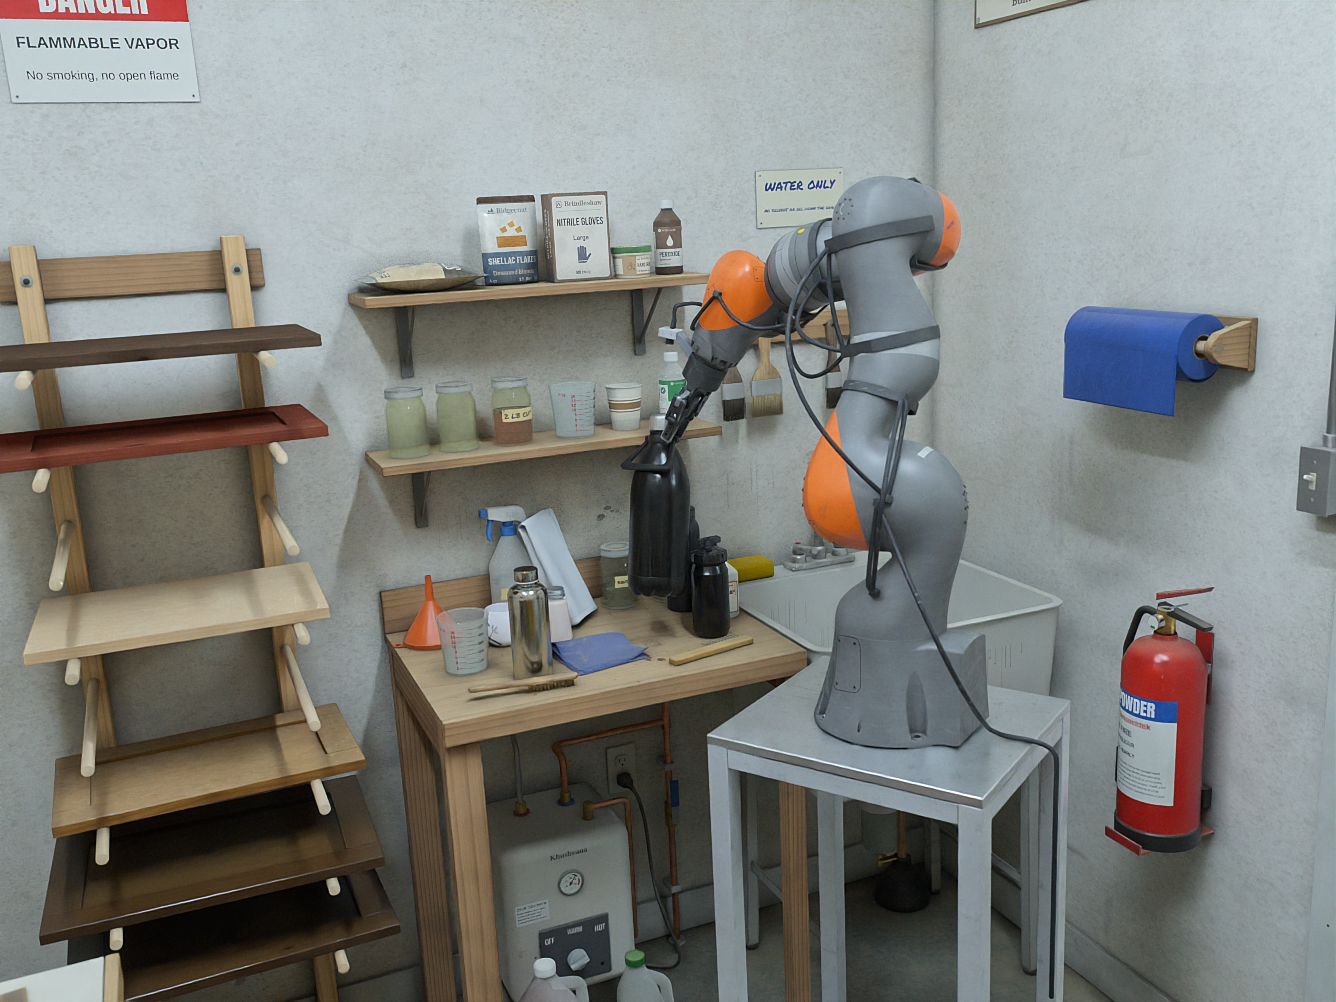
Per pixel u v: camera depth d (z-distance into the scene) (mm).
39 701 2329
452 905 2747
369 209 2388
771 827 3046
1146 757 2246
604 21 2495
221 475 2377
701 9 2570
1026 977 2754
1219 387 2184
